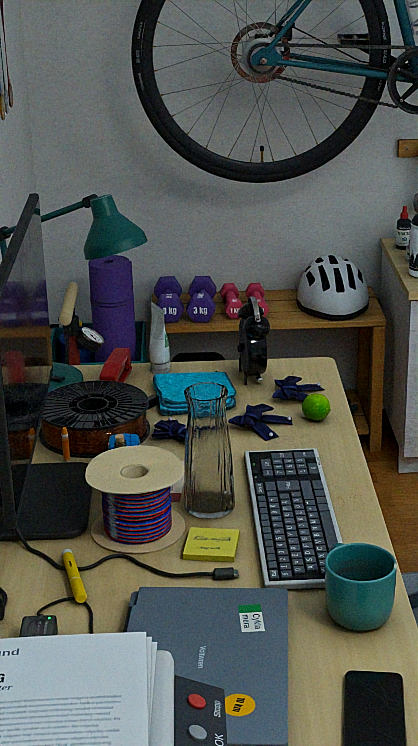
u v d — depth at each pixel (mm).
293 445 2093
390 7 3395
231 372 2388
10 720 995
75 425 2058
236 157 3555
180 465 1823
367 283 3728
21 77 3345
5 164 2992
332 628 1606
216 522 1862
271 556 1735
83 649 1081
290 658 1549
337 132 3269
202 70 3450
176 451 2083
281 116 3510
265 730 1391
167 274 3697
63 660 1066
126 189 3585
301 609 1647
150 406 2243
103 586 1709
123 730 982
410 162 3577
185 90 3471
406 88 3488
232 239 3657
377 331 3459
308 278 3543
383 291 3657
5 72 3048
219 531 1819
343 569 1641
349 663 1537
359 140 3545
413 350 3277
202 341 3791
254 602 1624
